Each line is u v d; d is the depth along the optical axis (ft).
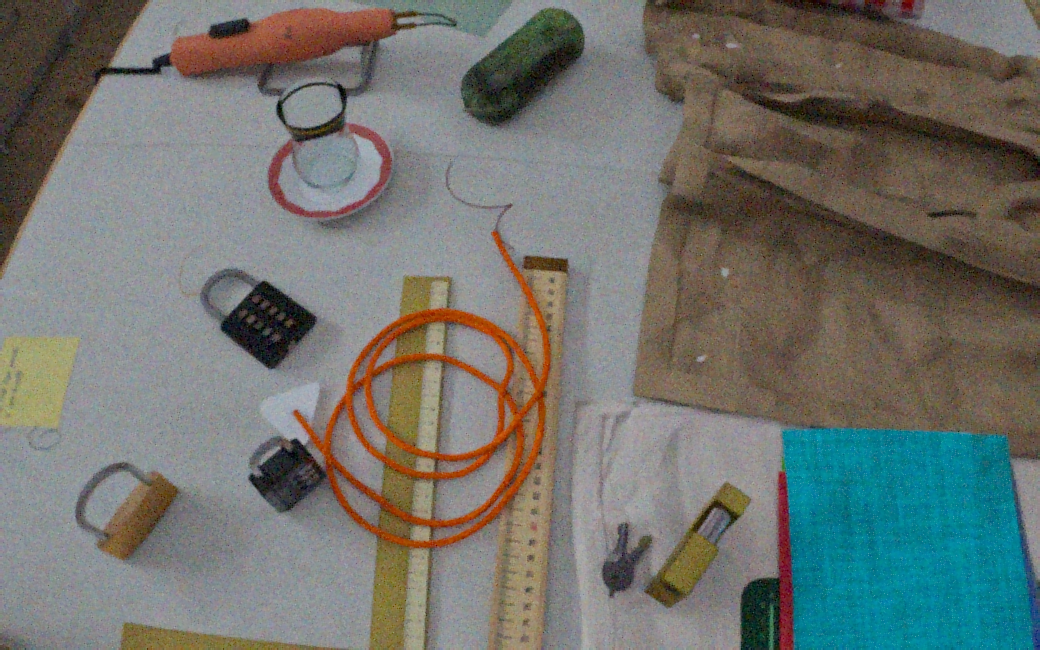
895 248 1.824
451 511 1.539
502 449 1.607
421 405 1.636
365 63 2.027
